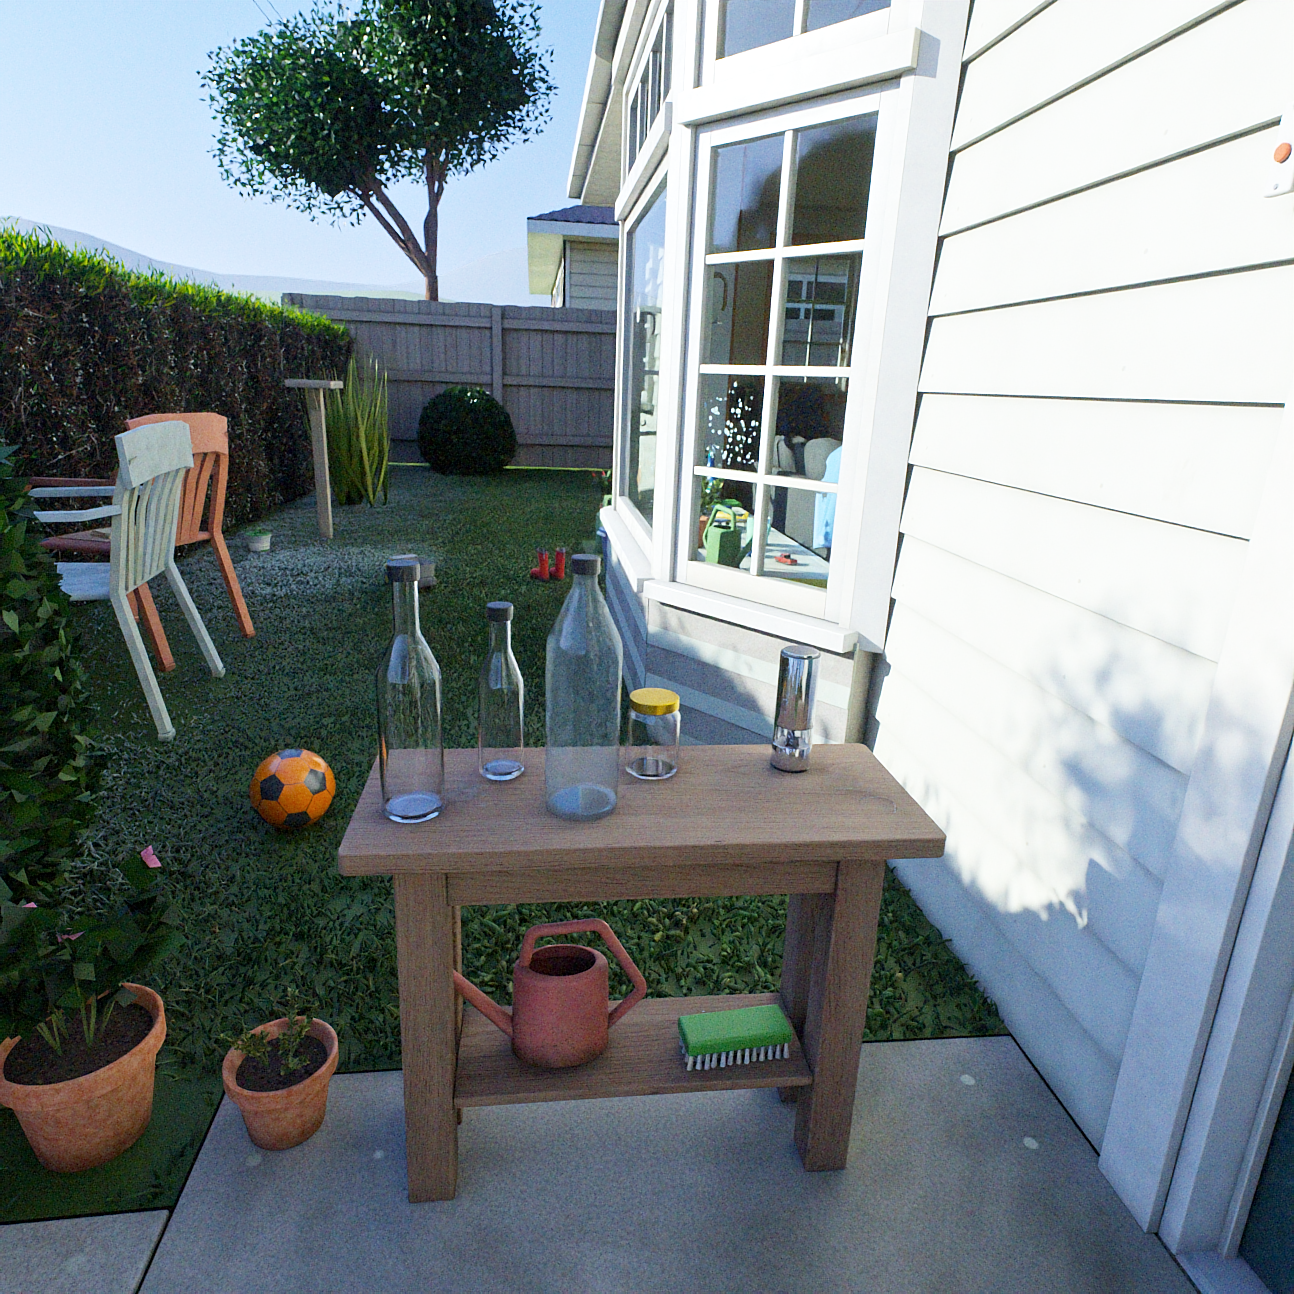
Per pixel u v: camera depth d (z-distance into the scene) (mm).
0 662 1242
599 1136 1266
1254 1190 1097
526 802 1067
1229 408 1055
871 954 1123
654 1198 1175
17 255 3569
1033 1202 1195
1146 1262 1123
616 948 1172
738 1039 1178
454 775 1131
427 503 7168
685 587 2414
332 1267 1073
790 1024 1272
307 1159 1214
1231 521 1035
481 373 9880
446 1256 1090
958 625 1685
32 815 1255
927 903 1820
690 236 2215
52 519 2297
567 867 975
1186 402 1123
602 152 5575
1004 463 1527
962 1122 1317
